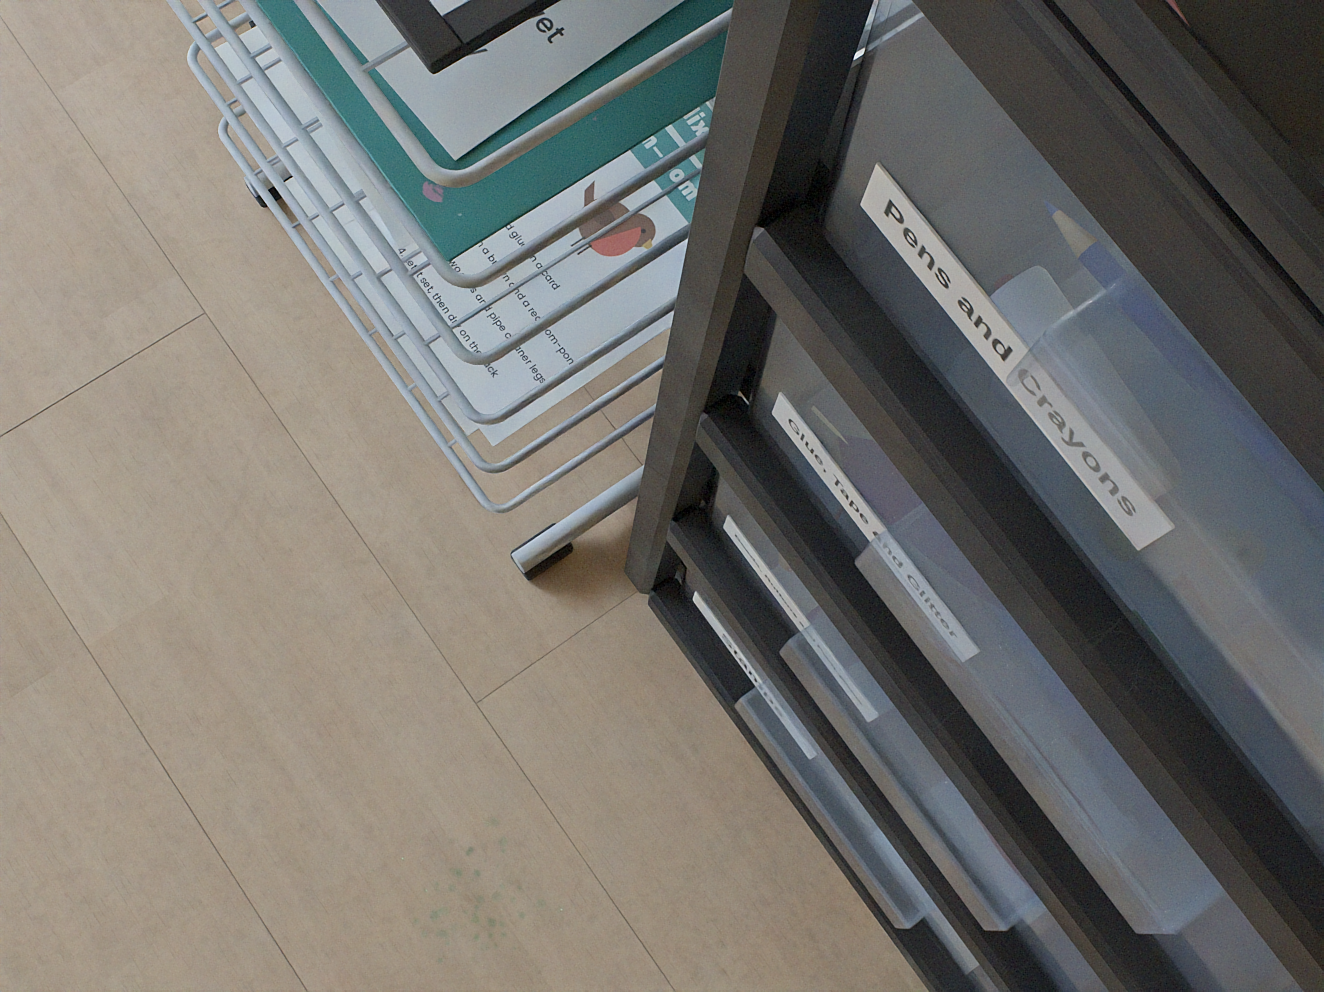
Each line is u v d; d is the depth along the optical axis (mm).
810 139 425
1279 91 271
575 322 860
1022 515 437
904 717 621
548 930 980
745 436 622
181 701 1003
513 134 606
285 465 1050
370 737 1005
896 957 991
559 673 1025
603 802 1004
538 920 982
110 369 1060
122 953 959
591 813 1002
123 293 1075
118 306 1072
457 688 1017
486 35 517
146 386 1058
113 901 967
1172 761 422
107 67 1120
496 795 1001
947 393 445
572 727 1016
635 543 898
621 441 1071
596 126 609
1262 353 276
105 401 1053
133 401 1054
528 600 1037
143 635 1013
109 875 971
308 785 994
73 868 971
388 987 965
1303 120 270
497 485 1056
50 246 1080
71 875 969
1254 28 274
